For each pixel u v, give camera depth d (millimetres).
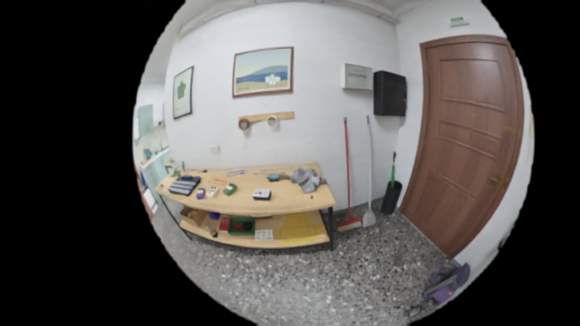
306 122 1109
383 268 687
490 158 383
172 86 433
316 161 1237
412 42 958
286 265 733
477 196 449
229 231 703
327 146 1232
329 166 1297
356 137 1306
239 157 980
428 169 1041
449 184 779
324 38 938
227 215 906
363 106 1240
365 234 1168
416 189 1194
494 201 245
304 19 817
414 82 1117
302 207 634
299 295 408
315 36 908
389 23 1053
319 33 908
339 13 879
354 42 1027
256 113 947
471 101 538
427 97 988
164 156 820
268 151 1063
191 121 693
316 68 1005
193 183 534
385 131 1411
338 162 1318
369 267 733
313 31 886
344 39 991
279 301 279
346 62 1067
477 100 475
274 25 753
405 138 1373
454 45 507
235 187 677
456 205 648
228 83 782
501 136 274
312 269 733
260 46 786
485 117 425
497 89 244
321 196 735
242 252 711
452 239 542
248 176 877
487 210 287
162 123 876
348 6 868
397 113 1218
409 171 1320
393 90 1132
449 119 792
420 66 979
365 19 969
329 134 1206
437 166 942
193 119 701
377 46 1105
